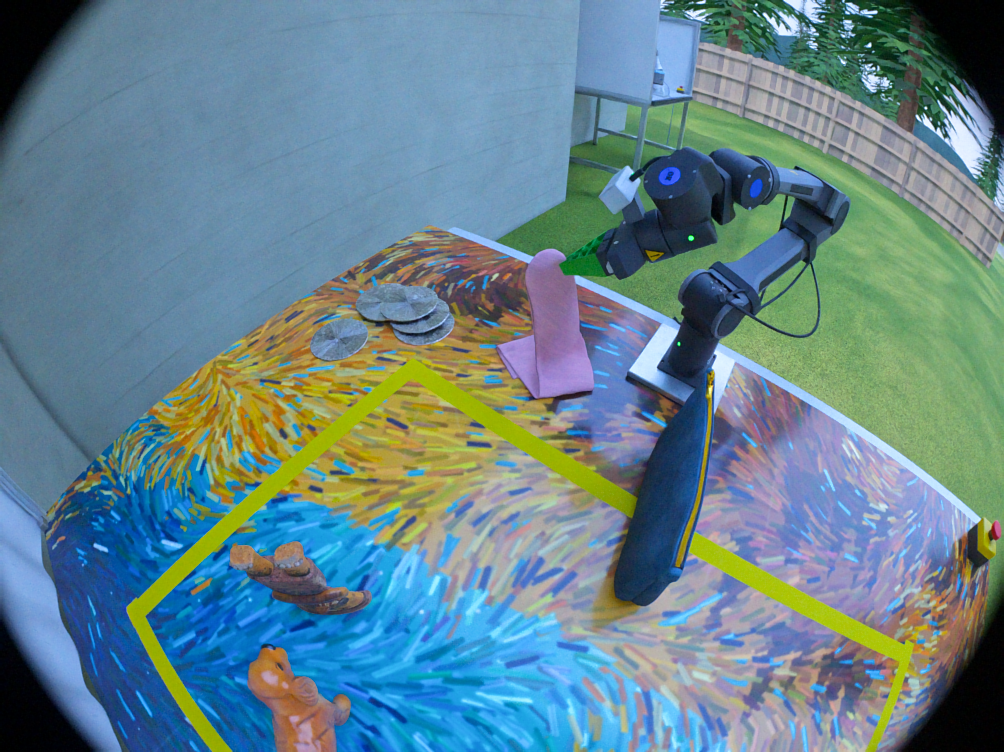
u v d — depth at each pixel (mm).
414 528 448
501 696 318
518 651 352
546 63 1969
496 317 703
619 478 494
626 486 486
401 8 1140
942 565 314
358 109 1301
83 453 890
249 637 334
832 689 257
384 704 305
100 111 544
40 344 656
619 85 2456
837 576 365
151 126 723
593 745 275
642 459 512
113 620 292
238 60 828
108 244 782
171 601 340
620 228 465
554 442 532
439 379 605
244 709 270
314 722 219
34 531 314
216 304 1226
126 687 231
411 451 520
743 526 436
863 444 506
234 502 451
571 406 573
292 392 583
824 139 6808
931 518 381
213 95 837
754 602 366
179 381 1203
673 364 598
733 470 494
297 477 485
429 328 664
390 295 725
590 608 383
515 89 1906
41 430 625
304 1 851
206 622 334
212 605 351
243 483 471
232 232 1156
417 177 1733
